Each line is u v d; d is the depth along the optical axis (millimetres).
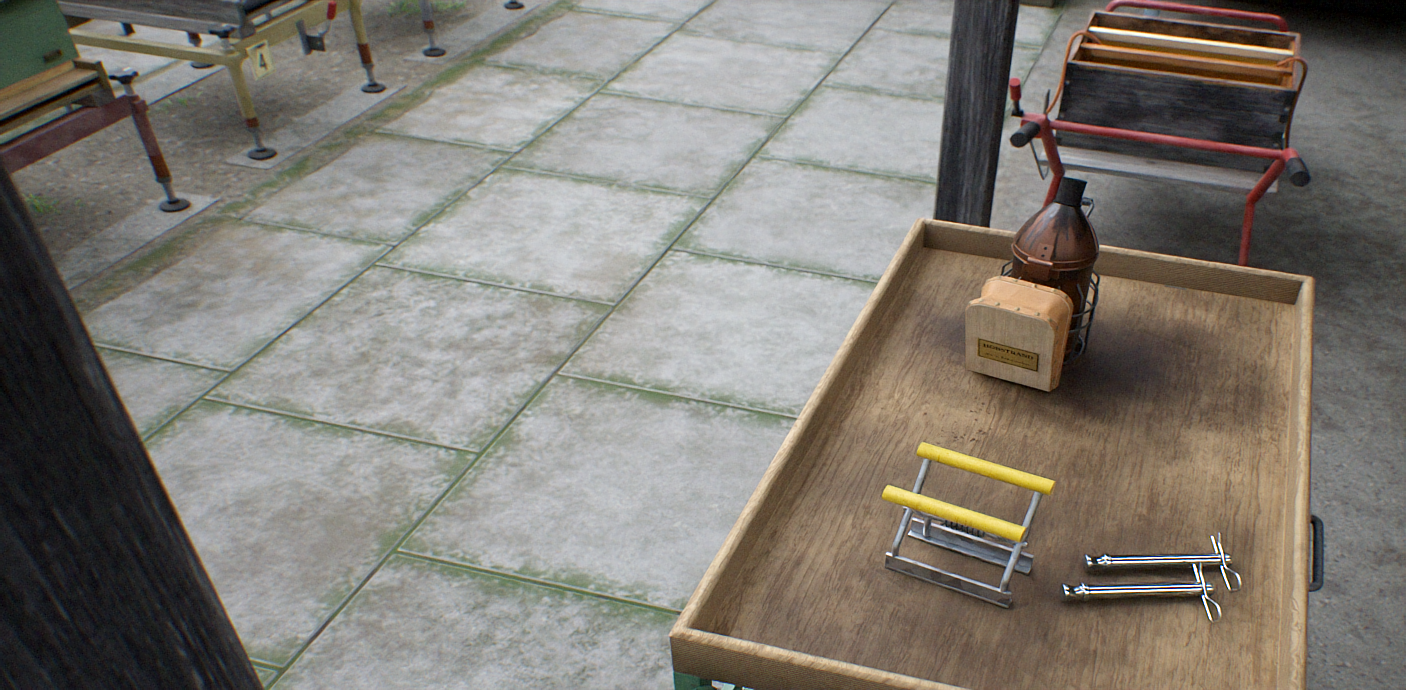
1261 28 4636
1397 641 2107
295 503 2288
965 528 1130
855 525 1217
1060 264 1360
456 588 2127
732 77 4050
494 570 2169
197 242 3046
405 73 3971
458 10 4467
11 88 2709
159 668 591
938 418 1365
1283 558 1200
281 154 3453
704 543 2242
